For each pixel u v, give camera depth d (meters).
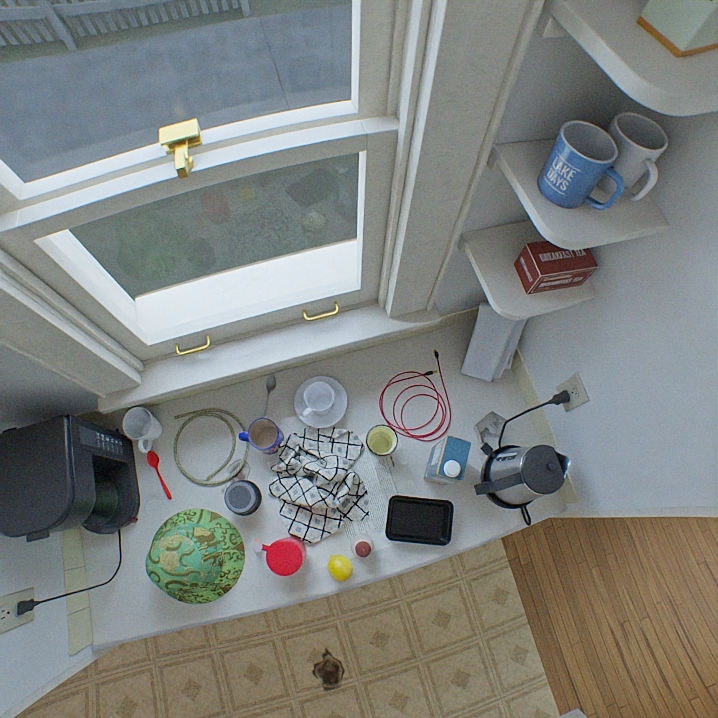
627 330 0.697
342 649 1.663
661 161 0.520
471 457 1.113
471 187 0.626
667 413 0.638
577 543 1.853
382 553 1.015
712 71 0.318
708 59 0.325
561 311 0.895
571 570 1.804
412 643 1.680
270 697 1.571
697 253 0.507
